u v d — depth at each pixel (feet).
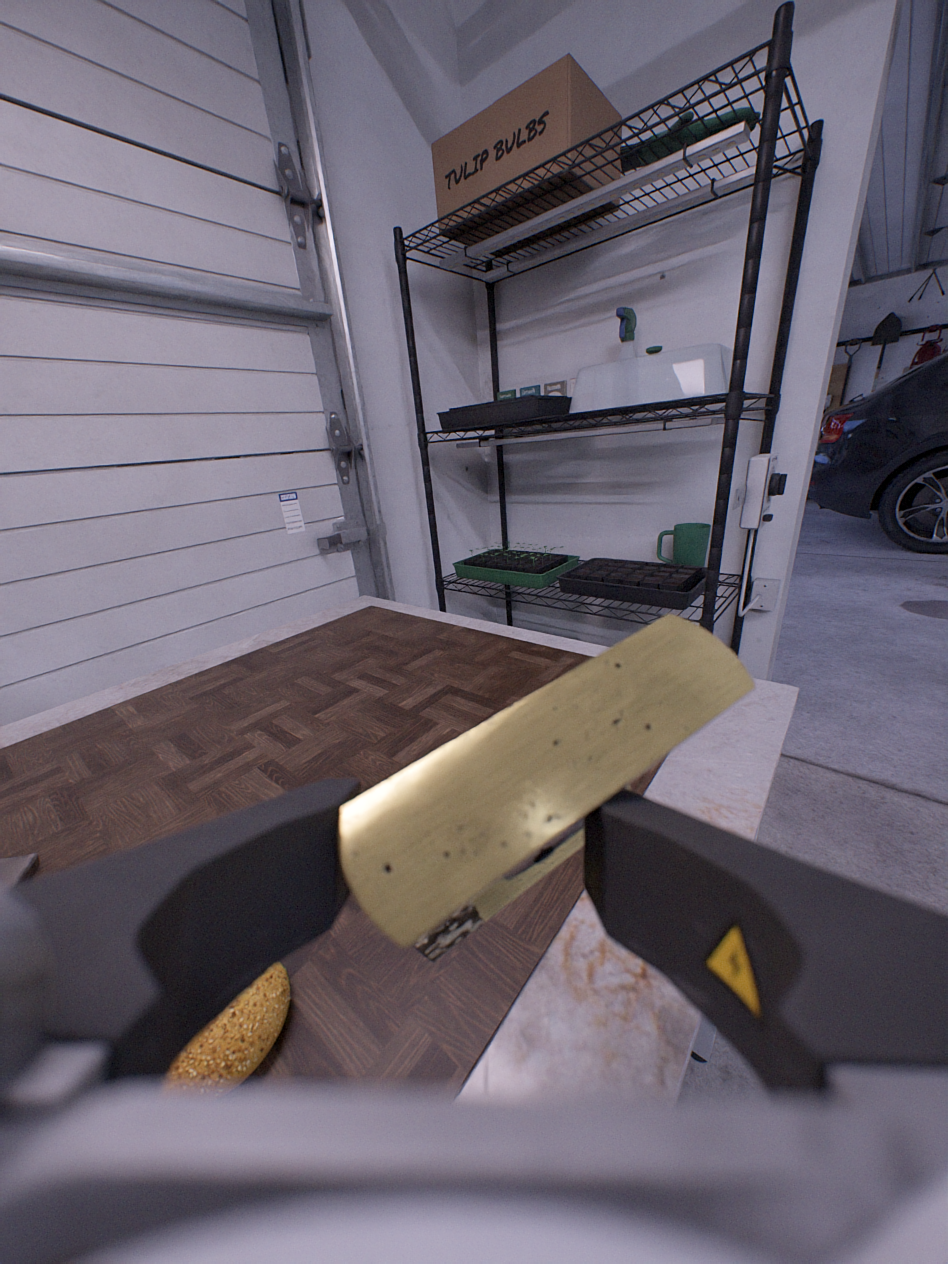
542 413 3.896
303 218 3.448
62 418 2.662
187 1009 0.211
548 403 3.921
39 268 2.399
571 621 5.870
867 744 5.011
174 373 3.027
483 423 4.208
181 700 2.103
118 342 2.785
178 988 0.205
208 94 2.894
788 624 8.053
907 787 4.402
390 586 4.611
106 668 3.047
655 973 0.888
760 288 3.604
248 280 3.263
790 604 8.893
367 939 0.989
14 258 2.314
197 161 2.913
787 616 8.376
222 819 0.278
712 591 3.288
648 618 5.174
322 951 0.974
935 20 5.155
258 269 3.290
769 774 1.353
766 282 3.570
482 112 3.370
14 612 2.660
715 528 3.130
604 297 4.332
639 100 3.682
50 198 2.467
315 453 3.881
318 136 3.302
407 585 5.233
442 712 1.809
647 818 0.295
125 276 2.644
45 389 2.585
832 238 3.268
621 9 3.567
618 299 4.262
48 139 2.424
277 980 0.855
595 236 3.802
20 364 2.495
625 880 0.293
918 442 10.472
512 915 1.010
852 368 17.210
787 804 4.336
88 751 1.775
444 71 4.355
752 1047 0.207
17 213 2.390
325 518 4.068
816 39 3.013
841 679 6.262
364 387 4.333
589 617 5.674
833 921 0.181
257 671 2.325
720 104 3.398
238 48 2.967
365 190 3.982
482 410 4.150
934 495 10.787
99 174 2.591
